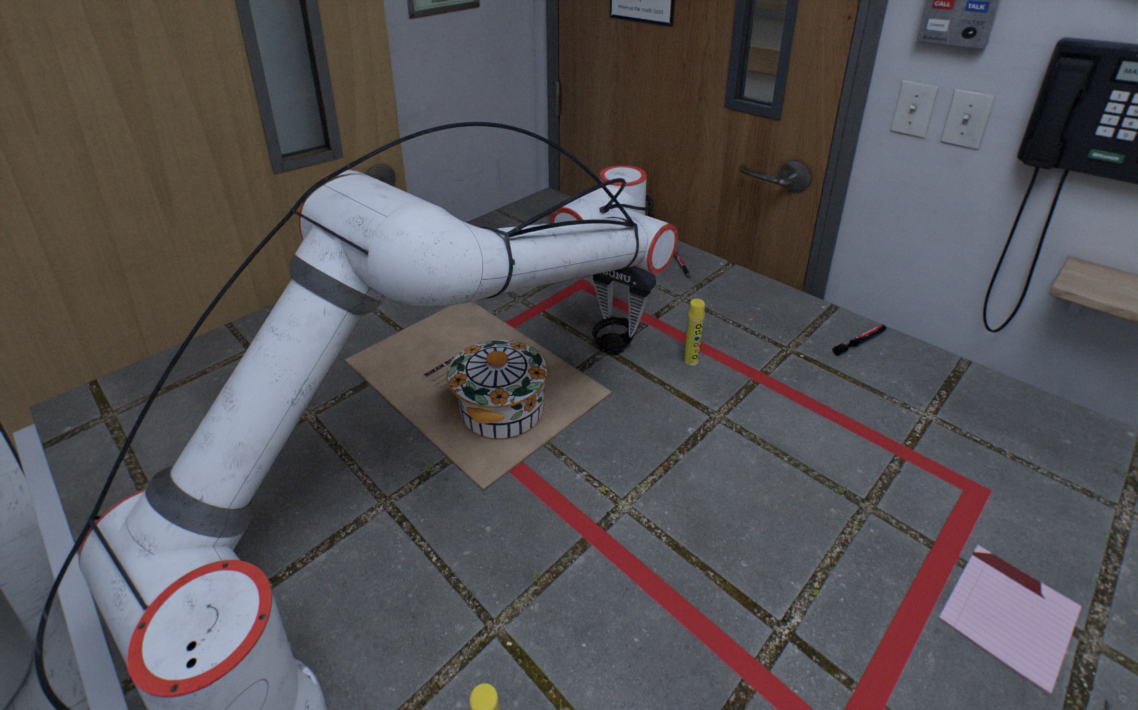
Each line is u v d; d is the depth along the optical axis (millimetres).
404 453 1037
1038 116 1194
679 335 1294
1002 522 905
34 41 1150
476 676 741
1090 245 1235
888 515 917
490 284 694
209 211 1428
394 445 1052
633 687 728
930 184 1403
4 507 1954
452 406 1123
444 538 899
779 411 1101
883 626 782
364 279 705
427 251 661
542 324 1337
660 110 1851
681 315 1354
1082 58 1124
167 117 1313
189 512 656
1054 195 1250
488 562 865
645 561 862
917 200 1434
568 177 2231
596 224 870
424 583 841
